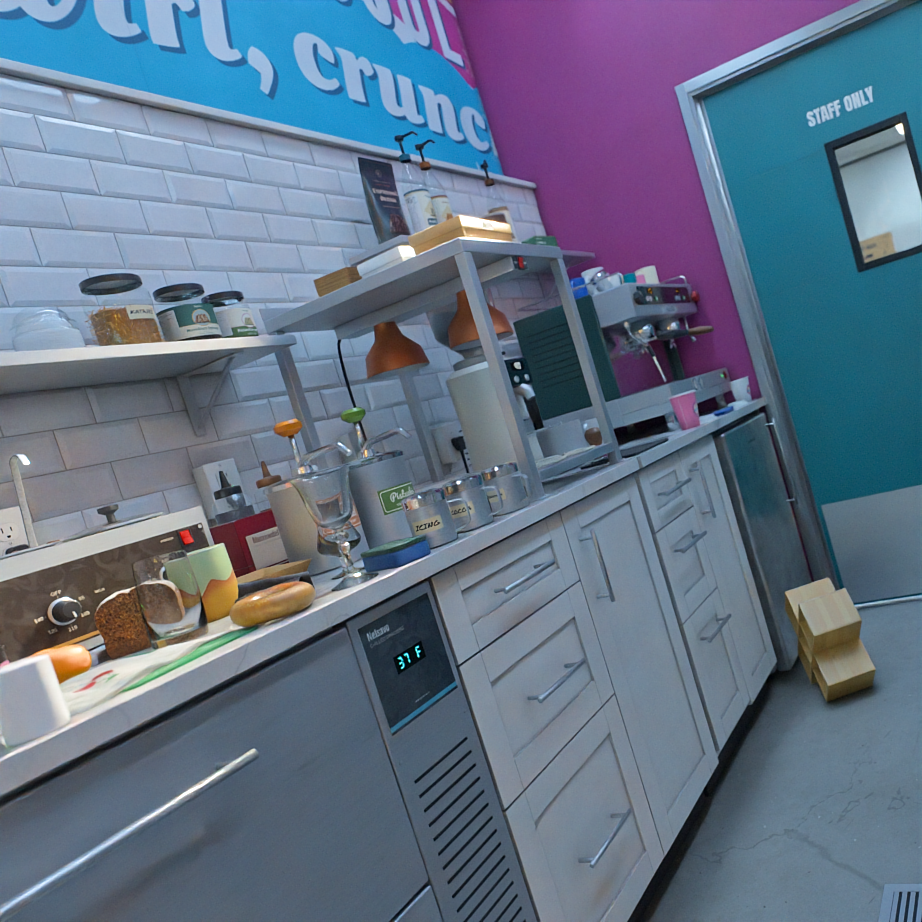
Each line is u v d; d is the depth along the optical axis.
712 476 2.396
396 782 1.073
